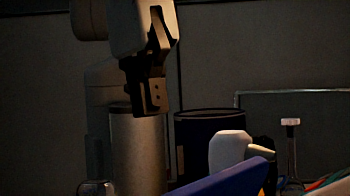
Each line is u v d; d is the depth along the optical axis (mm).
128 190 1132
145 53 927
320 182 1104
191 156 1242
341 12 1816
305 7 1840
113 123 1137
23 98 2090
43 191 2100
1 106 2113
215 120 1228
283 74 1872
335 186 1056
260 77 1890
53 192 2091
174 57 1944
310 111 1796
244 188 617
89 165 1268
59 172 2079
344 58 1825
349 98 1772
